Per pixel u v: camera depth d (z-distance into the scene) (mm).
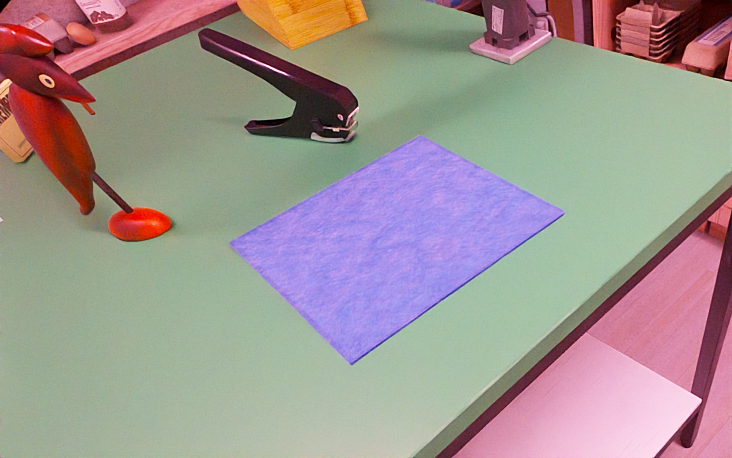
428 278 425
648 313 1424
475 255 434
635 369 1036
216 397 381
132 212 496
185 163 581
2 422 390
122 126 648
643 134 512
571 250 427
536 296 402
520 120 555
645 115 532
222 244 488
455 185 496
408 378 370
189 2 1320
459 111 581
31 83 385
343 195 509
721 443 1179
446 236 454
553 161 504
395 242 457
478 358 373
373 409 358
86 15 1223
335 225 482
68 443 372
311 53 714
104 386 400
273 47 739
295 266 454
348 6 734
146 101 681
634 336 1384
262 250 473
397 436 343
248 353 403
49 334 441
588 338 1095
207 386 388
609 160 494
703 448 1177
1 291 483
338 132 558
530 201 468
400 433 344
